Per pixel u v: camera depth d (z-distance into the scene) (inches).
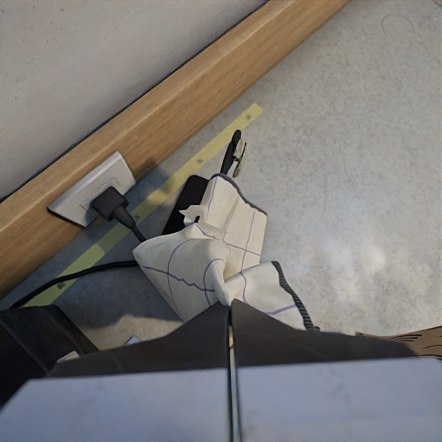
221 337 2.57
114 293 10.47
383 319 11.52
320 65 14.38
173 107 9.33
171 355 2.22
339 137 13.44
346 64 14.61
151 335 10.28
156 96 8.74
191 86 9.24
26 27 5.31
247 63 11.25
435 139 14.14
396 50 15.29
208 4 8.69
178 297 5.70
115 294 10.47
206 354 2.21
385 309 11.64
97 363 2.18
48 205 7.94
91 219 10.08
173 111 9.52
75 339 9.05
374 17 15.69
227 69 10.31
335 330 11.17
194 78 9.10
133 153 9.51
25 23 5.25
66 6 5.59
